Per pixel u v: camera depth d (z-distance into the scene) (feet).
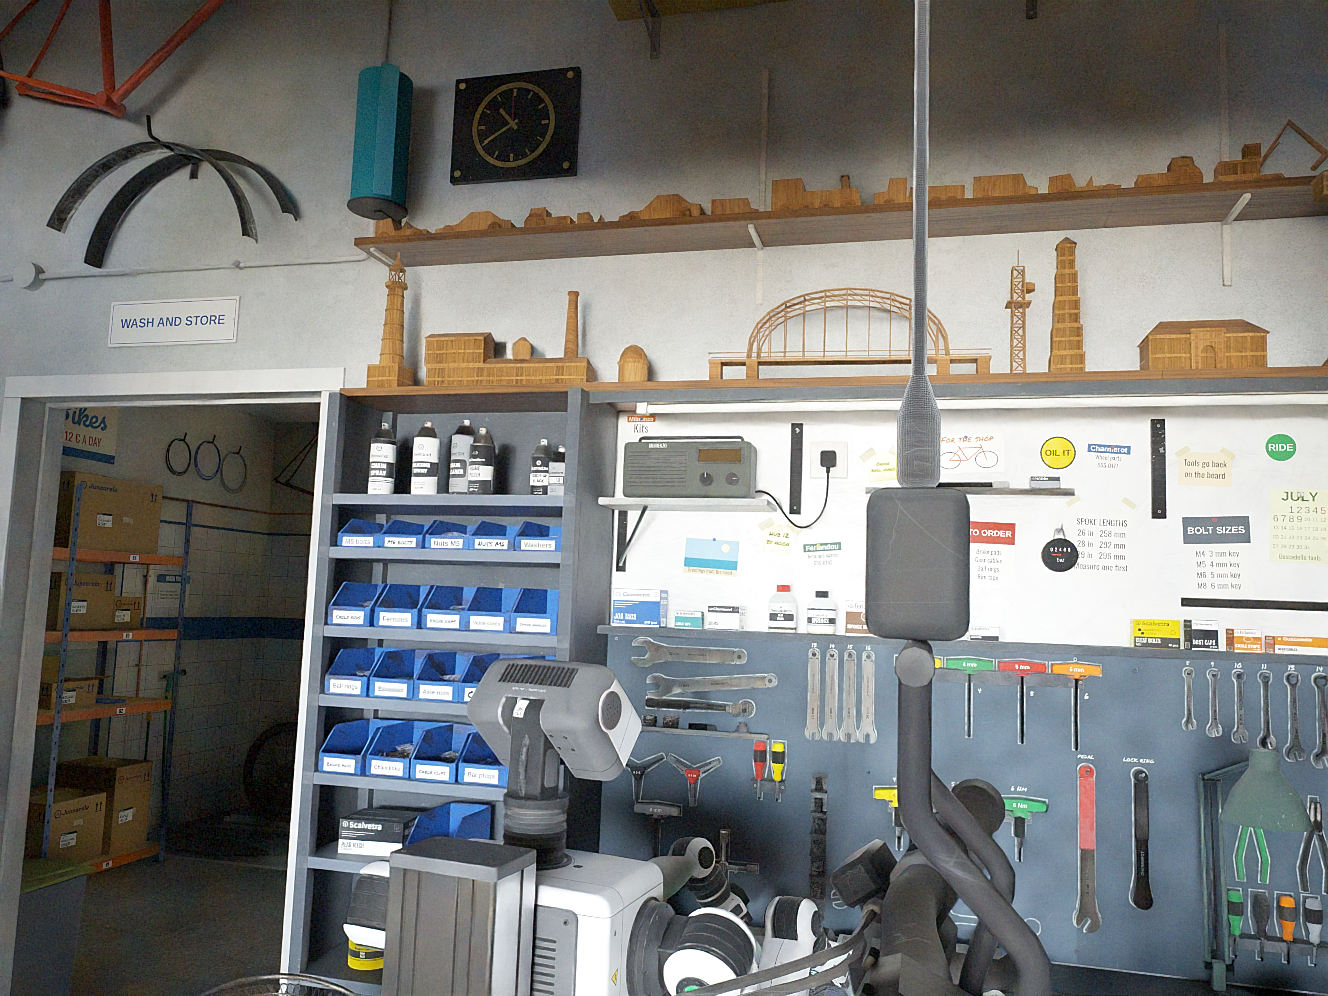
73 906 10.710
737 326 7.754
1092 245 7.158
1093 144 7.230
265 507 24.237
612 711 3.969
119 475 19.839
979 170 7.414
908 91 7.611
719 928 3.748
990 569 7.060
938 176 7.486
